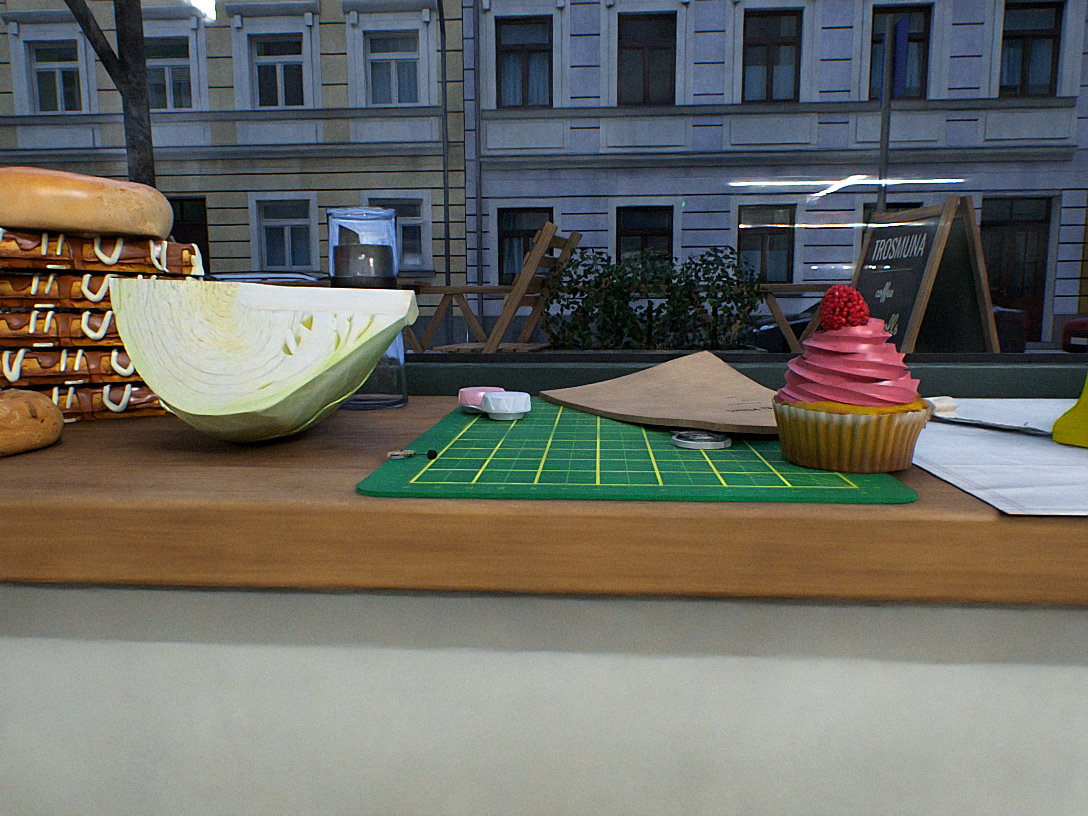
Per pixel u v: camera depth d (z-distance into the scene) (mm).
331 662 350
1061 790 334
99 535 315
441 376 647
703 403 540
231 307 428
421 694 349
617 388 595
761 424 429
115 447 425
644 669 340
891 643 331
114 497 317
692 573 300
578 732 346
